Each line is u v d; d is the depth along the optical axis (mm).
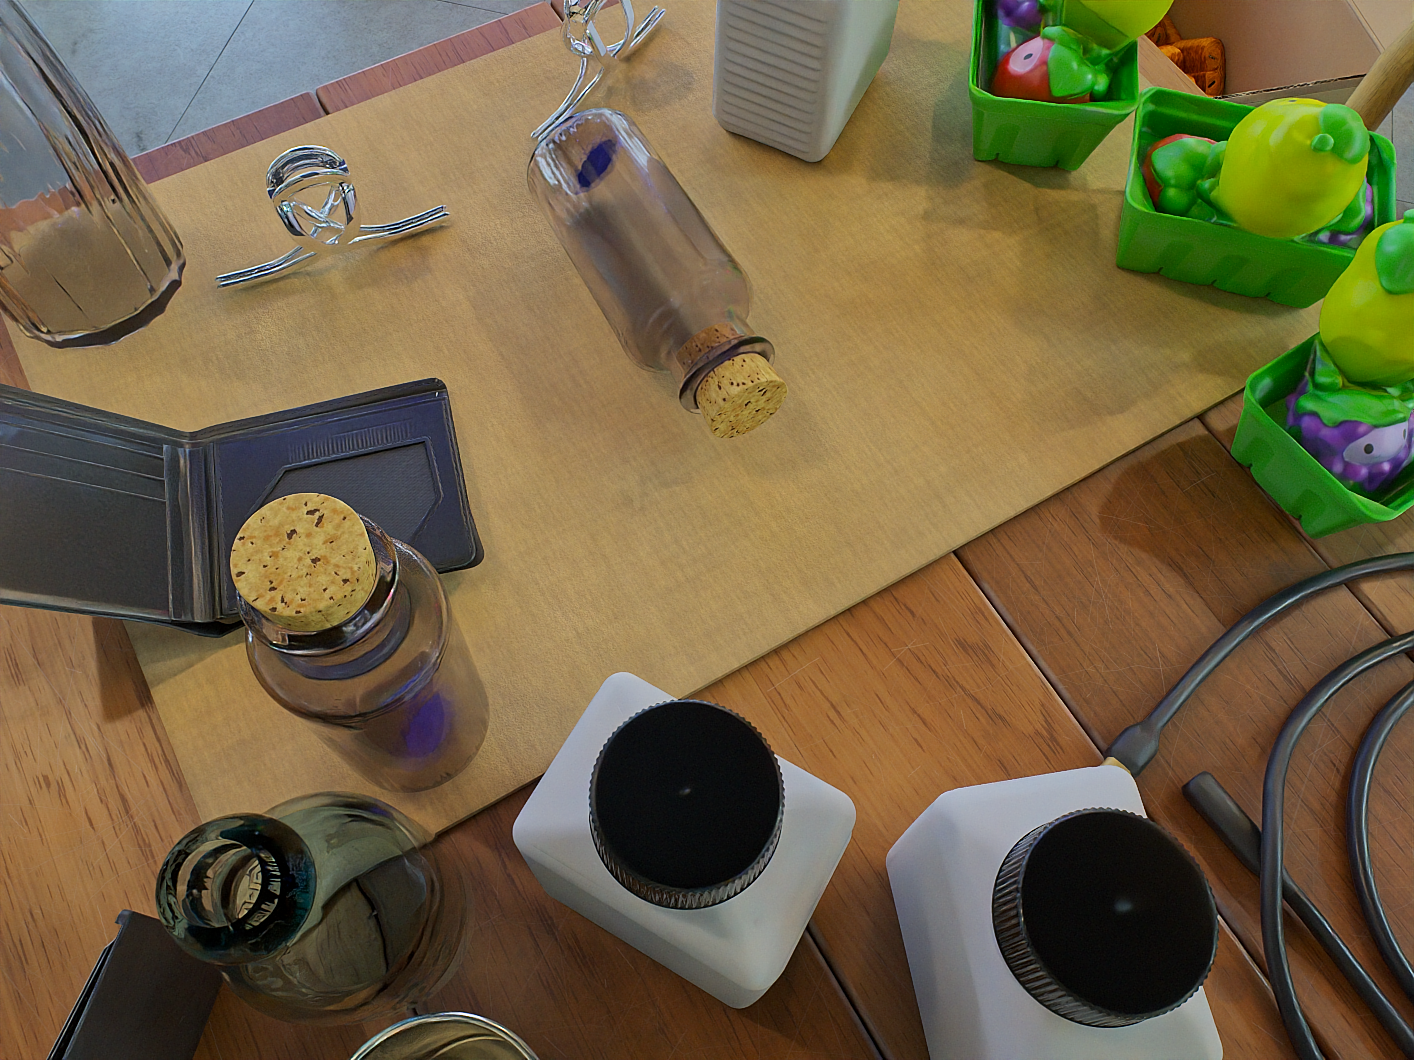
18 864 420
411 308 524
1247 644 467
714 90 549
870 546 477
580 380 509
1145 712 454
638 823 300
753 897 319
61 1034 321
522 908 417
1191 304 534
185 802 431
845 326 524
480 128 571
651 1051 397
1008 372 515
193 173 555
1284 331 528
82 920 412
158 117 1567
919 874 368
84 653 455
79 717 444
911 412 505
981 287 535
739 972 316
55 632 459
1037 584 476
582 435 497
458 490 470
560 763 340
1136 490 496
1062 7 539
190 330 516
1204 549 485
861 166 566
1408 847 433
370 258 535
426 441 482
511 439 495
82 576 419
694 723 312
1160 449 505
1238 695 457
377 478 474
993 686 457
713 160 565
